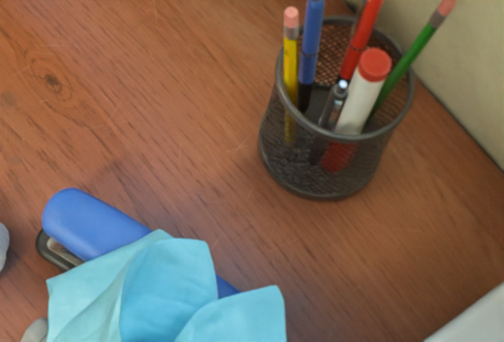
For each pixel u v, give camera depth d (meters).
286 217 0.672
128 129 0.695
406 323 0.644
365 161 0.627
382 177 0.682
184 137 0.693
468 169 0.684
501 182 0.681
